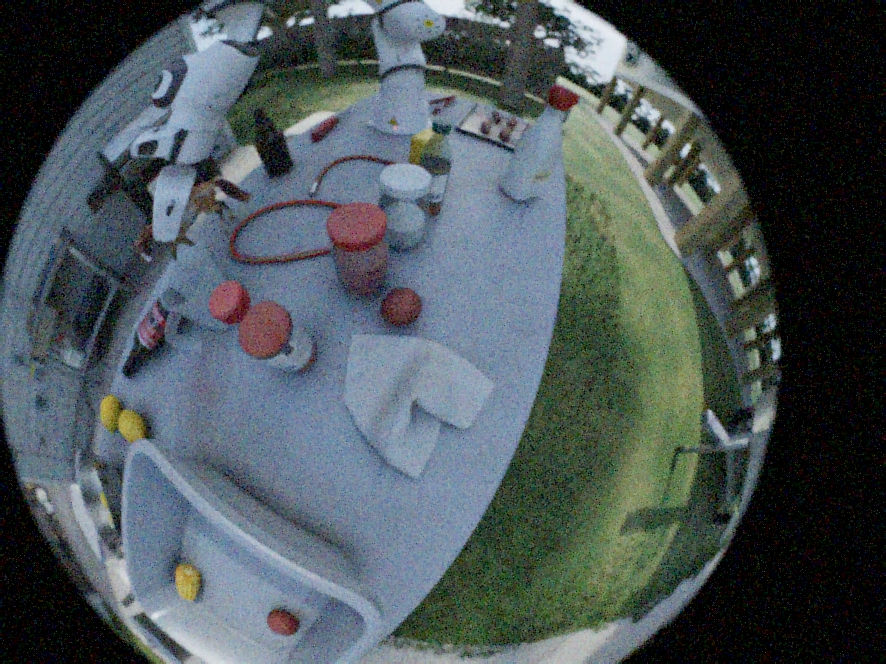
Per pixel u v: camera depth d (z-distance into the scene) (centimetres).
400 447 25.4
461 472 27.3
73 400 84.9
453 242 36.3
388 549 24.5
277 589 21.3
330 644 12.3
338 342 31.8
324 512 25.9
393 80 31.6
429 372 26.9
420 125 45.1
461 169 42.3
